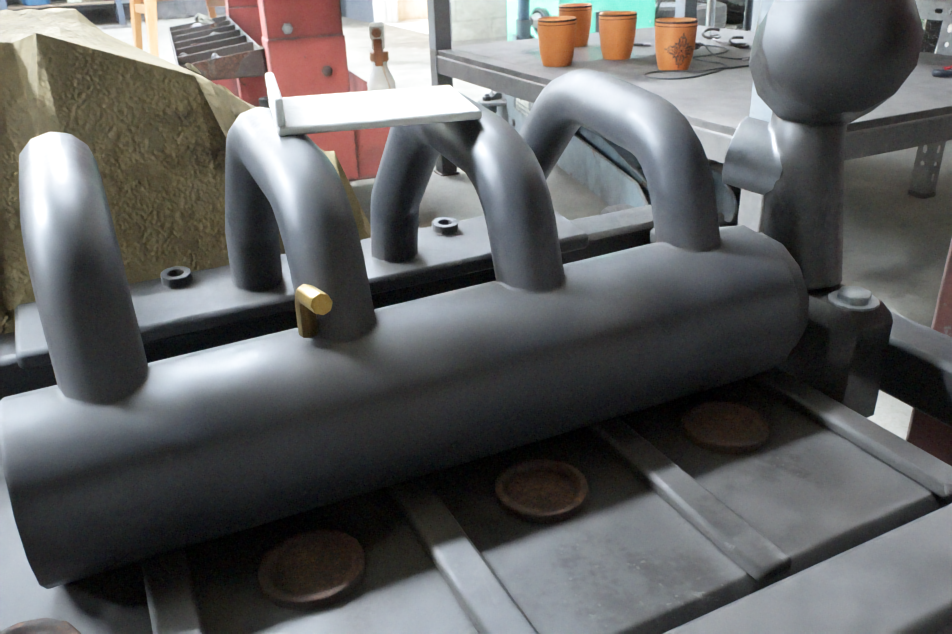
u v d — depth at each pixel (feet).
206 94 1.762
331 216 1.048
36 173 1.012
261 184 1.114
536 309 1.147
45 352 1.432
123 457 0.921
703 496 1.092
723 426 1.268
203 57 4.676
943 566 0.924
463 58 5.699
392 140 1.476
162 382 0.979
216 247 1.789
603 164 5.161
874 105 1.254
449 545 1.022
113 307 0.949
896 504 1.099
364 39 14.994
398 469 1.080
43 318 0.940
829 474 1.163
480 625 0.909
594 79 1.429
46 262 0.927
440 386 1.064
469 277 1.841
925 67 4.674
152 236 1.734
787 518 1.081
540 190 1.165
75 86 1.608
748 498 1.121
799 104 1.265
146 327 1.499
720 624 0.859
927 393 1.401
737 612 0.873
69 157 1.060
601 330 1.160
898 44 1.199
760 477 1.162
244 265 1.575
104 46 1.698
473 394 1.079
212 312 1.545
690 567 1.005
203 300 1.579
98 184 1.044
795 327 1.303
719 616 0.869
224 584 1.006
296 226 1.044
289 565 1.021
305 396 1.002
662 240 1.306
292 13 4.287
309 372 1.020
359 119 1.157
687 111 3.811
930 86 4.158
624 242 2.002
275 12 4.257
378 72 4.732
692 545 1.041
